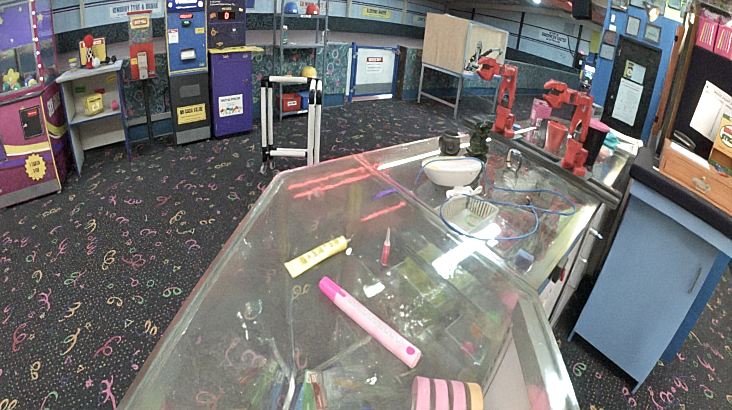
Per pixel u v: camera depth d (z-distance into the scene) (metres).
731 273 2.348
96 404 1.024
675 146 1.106
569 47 23.340
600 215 1.307
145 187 2.551
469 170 0.786
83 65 2.535
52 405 0.925
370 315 0.449
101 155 2.965
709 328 1.701
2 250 1.509
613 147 1.630
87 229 1.945
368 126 4.550
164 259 1.876
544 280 0.585
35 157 1.974
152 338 1.393
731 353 1.457
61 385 1.016
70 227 1.916
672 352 1.453
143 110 3.286
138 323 1.441
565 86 0.784
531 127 1.732
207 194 2.596
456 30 5.019
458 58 5.118
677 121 1.261
